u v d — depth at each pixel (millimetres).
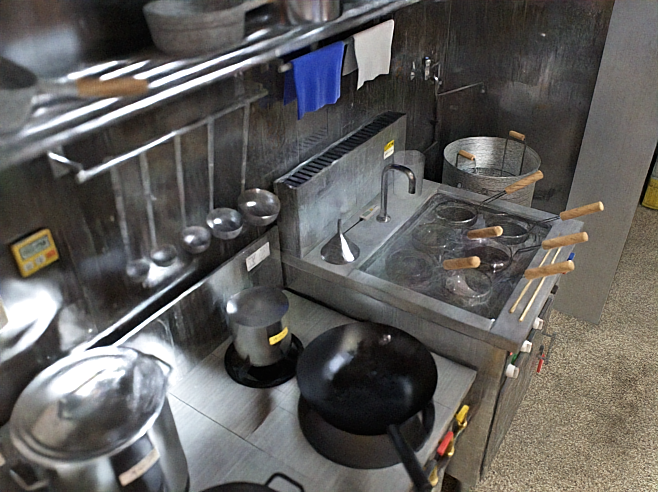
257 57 1003
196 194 1355
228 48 1014
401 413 1278
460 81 2404
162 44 987
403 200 1940
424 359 1343
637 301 2662
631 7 1865
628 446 1998
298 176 1607
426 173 2507
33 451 921
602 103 2070
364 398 1343
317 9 1158
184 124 1254
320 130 1731
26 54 911
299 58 1430
